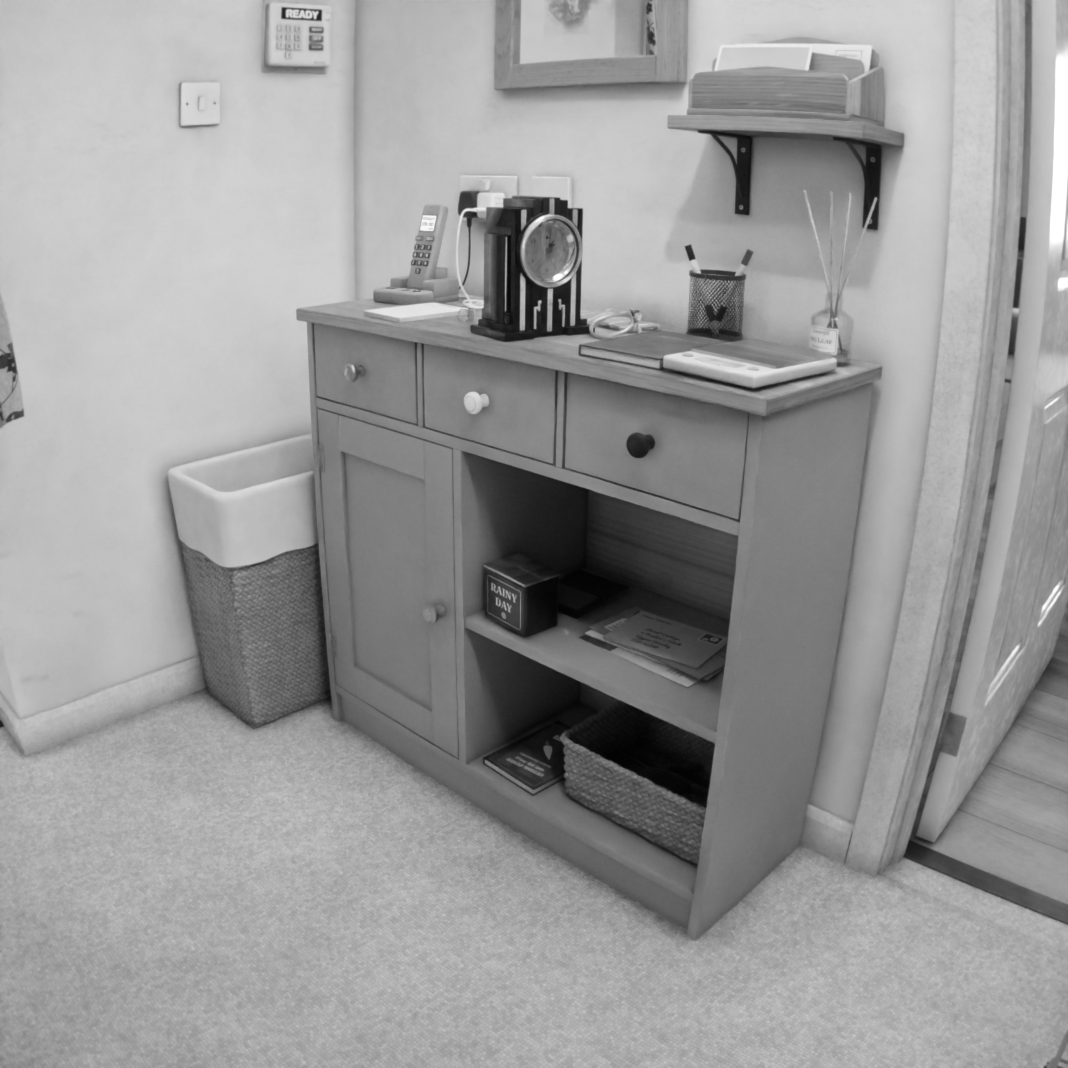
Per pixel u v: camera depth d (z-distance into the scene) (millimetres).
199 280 1766
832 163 1237
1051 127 1102
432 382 1439
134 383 1725
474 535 1503
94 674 1809
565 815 1507
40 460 1619
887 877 1461
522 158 1624
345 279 2019
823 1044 1135
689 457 1148
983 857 1487
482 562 1532
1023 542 1444
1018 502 1306
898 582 1339
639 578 1652
